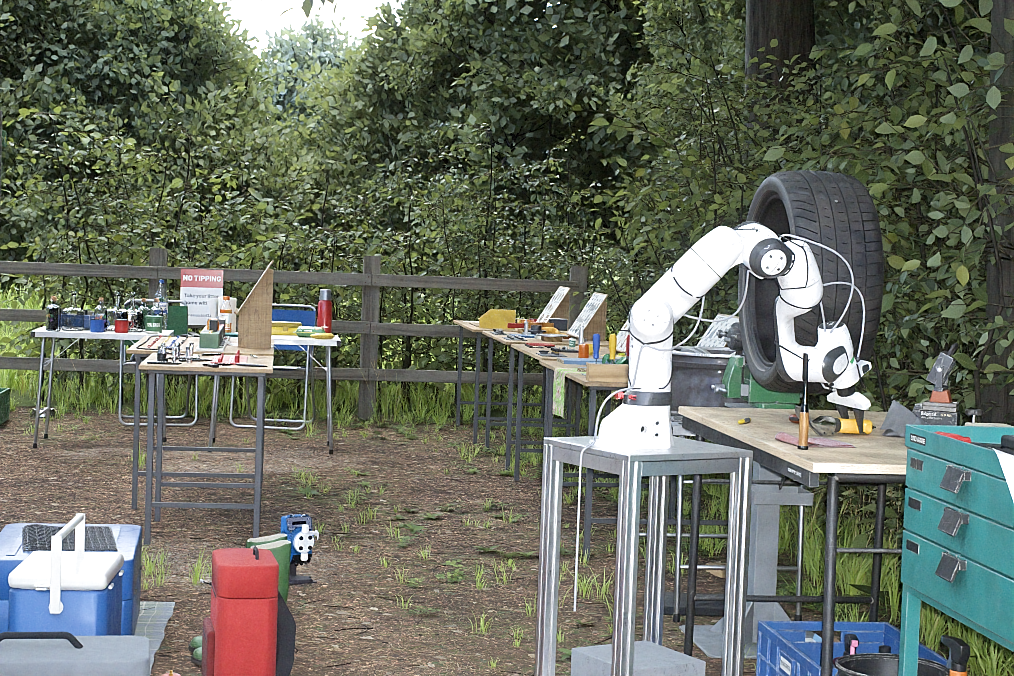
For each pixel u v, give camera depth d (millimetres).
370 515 8391
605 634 5957
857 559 6901
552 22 24718
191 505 7384
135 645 4416
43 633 4343
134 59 27703
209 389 13493
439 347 13743
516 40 27996
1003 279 6228
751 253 4475
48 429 11481
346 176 27677
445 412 12866
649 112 20633
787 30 12437
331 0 12440
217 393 11099
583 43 25309
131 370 12612
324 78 28653
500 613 6262
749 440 4741
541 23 26334
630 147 25499
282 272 12707
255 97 28668
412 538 7531
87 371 12576
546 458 4629
